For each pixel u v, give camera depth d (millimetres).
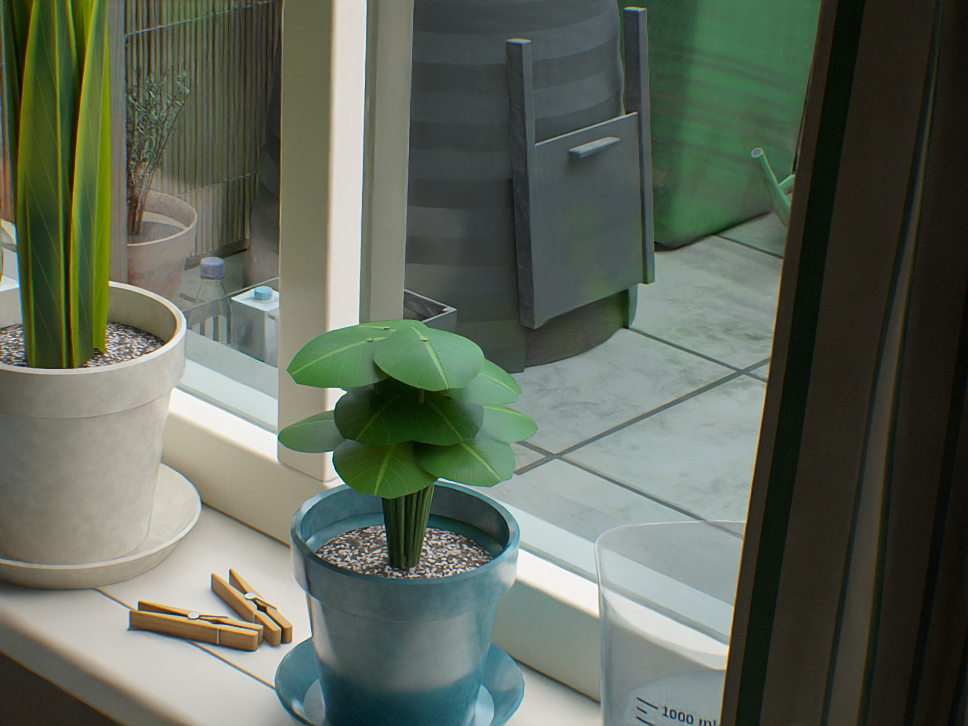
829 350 851
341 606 1188
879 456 803
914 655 853
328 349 1176
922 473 805
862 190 830
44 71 1285
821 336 846
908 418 784
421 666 1205
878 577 806
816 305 840
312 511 1244
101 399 1325
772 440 852
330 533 1259
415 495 1207
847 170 824
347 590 1183
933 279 771
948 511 844
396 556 1223
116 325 1429
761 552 870
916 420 789
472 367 1159
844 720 849
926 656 869
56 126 1301
